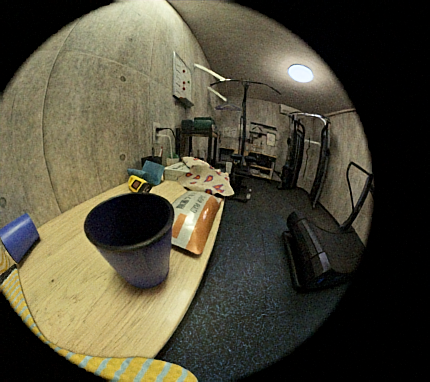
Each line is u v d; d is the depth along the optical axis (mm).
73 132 214
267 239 905
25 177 108
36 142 118
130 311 74
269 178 2659
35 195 144
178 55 443
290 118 1391
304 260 361
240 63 895
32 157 118
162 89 490
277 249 749
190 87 759
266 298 374
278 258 653
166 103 566
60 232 164
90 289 85
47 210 182
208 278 652
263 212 1374
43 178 163
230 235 1047
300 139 1654
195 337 255
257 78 1148
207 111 1438
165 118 603
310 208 1270
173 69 485
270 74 805
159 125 565
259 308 328
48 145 155
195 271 133
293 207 1404
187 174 431
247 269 658
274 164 2431
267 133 2439
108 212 114
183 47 453
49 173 179
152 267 82
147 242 64
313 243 352
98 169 334
